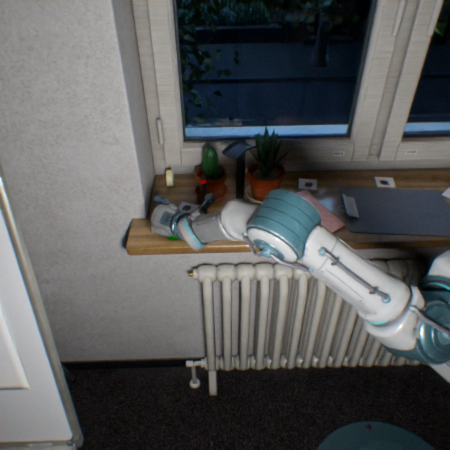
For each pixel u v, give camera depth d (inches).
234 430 64.24
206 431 64.17
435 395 68.14
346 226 49.82
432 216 50.86
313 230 24.40
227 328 56.80
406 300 25.21
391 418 65.39
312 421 65.15
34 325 25.81
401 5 42.98
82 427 64.83
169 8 44.76
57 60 39.32
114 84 40.92
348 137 56.26
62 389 28.49
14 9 36.47
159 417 65.88
